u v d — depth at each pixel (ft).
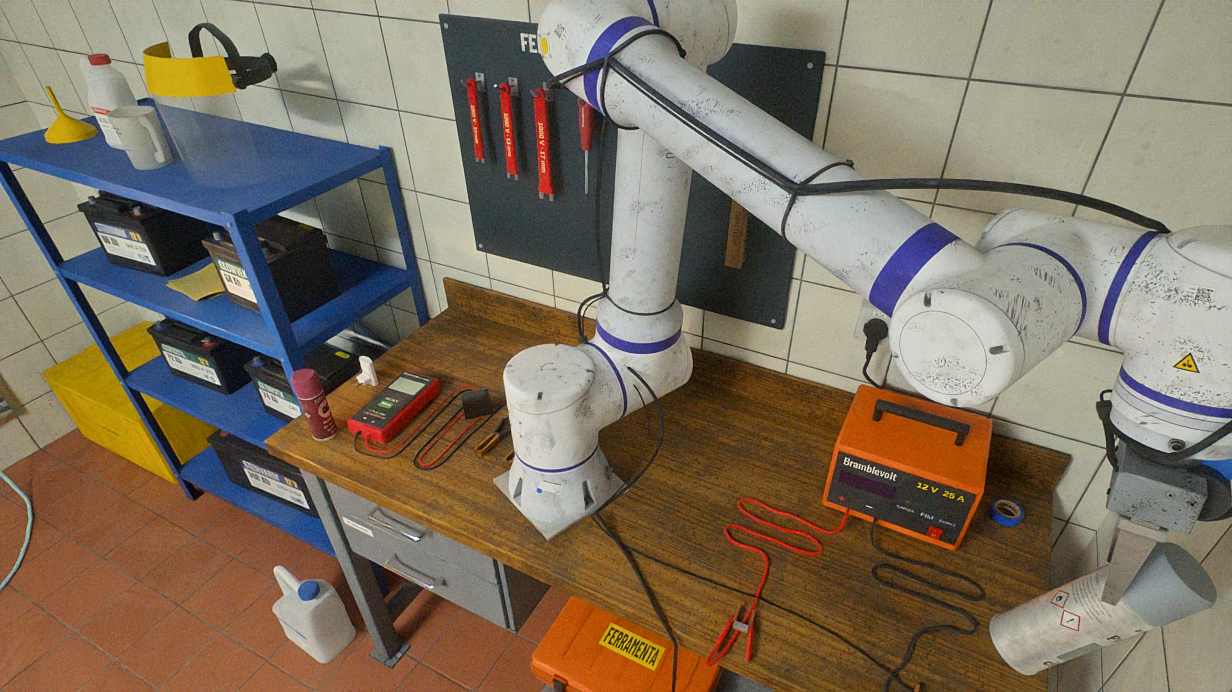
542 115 4.459
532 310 5.663
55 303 8.578
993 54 3.277
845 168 2.011
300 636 6.321
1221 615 2.683
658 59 2.363
